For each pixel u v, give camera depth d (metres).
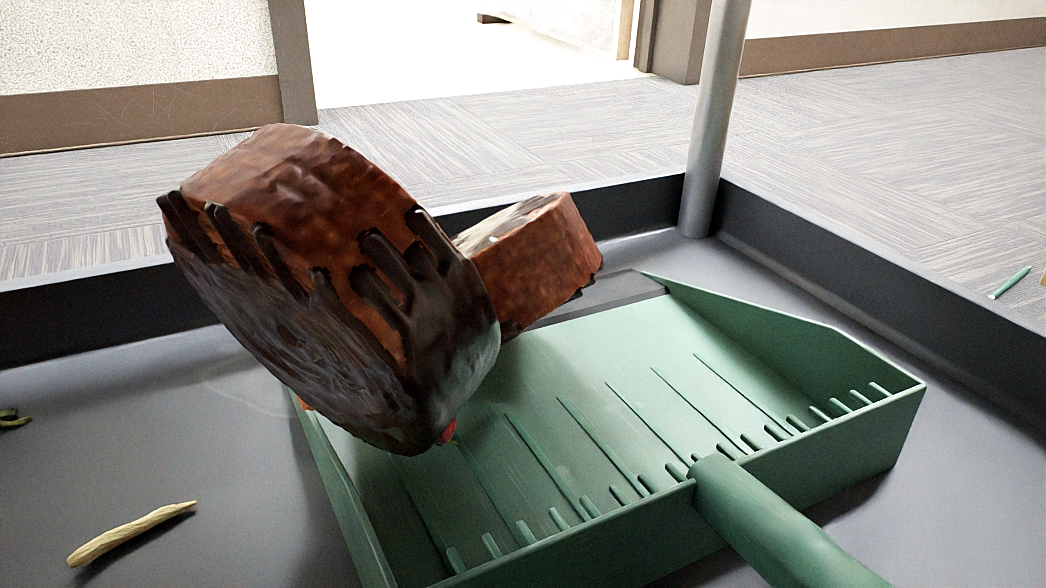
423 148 1.272
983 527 0.301
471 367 0.227
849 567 0.212
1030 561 0.286
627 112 1.526
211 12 1.205
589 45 1.991
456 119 1.435
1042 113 1.647
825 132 1.450
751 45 1.807
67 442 0.325
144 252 0.889
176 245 0.244
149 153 1.198
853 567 0.212
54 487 0.301
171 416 0.343
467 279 0.214
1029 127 1.539
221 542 0.280
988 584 0.276
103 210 0.993
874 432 0.303
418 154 1.243
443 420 0.224
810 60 1.933
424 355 0.204
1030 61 2.191
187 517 0.290
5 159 1.150
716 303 0.419
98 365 0.376
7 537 0.278
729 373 0.384
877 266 0.429
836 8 1.894
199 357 0.385
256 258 0.204
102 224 0.954
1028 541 0.295
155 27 1.176
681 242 0.534
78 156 1.174
